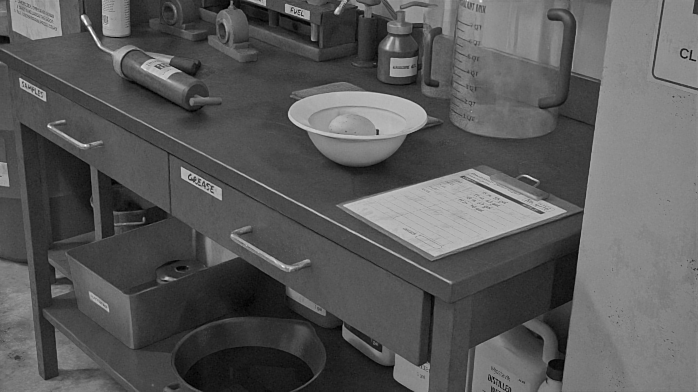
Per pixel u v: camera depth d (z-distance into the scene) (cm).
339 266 160.9
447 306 145.7
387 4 218.6
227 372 236.5
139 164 203.5
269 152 184.0
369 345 248.0
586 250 151.6
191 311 258.1
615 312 150.3
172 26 255.4
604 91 142.6
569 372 159.9
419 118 178.6
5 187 323.6
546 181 175.2
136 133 199.7
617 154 143.4
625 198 144.1
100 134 213.4
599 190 147.2
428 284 144.6
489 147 189.5
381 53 222.2
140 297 244.7
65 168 324.2
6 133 315.8
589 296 153.3
